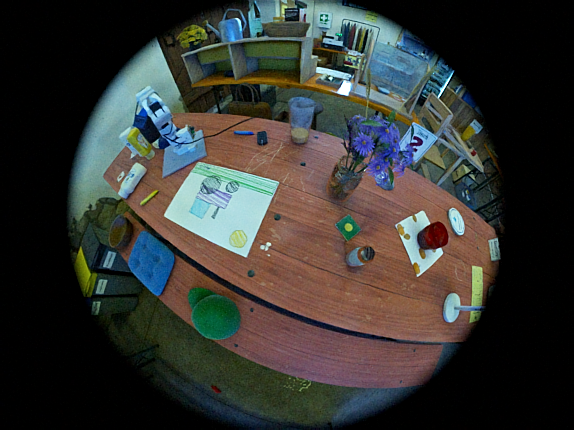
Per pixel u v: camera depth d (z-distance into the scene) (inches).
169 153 17.61
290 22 14.35
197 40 20.30
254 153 17.15
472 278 9.89
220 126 19.99
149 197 14.54
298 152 17.16
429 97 22.36
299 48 22.20
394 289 10.83
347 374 14.91
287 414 20.61
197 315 15.41
